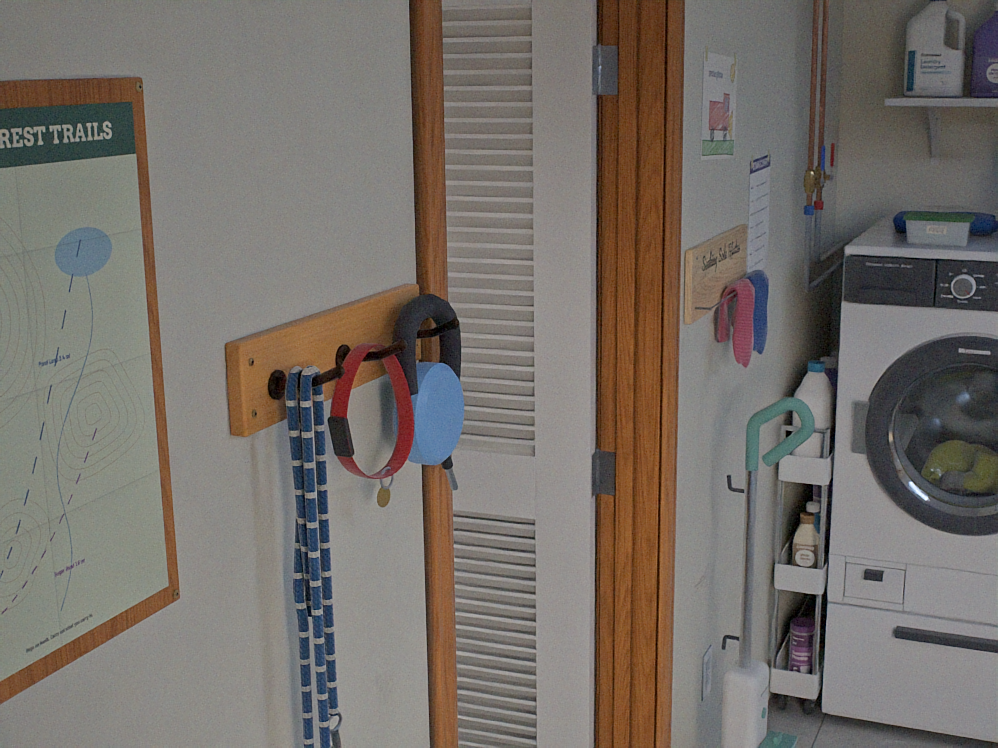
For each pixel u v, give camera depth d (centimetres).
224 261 120.3
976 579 342.5
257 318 126.0
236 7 118.6
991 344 324.3
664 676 268.0
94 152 101.3
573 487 259.6
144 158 106.9
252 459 127.2
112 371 105.4
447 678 169.2
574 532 261.7
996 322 326.6
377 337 144.3
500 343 259.9
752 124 304.9
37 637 99.8
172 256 113.3
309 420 124.0
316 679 129.9
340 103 136.6
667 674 268.7
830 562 357.6
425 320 156.4
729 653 328.8
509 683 290.4
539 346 255.5
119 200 104.5
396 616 158.2
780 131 333.4
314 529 126.4
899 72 401.7
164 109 110.6
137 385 108.4
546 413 258.1
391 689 158.5
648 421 255.0
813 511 373.8
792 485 388.0
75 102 98.9
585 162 244.1
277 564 132.8
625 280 249.4
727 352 300.2
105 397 104.9
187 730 120.8
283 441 132.0
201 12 114.0
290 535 134.7
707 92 266.4
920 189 406.7
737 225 299.2
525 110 247.2
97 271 102.8
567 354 253.8
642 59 240.0
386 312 145.7
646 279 248.9
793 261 362.0
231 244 121.1
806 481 352.8
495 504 266.5
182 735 120.2
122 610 108.9
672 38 238.1
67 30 99.2
